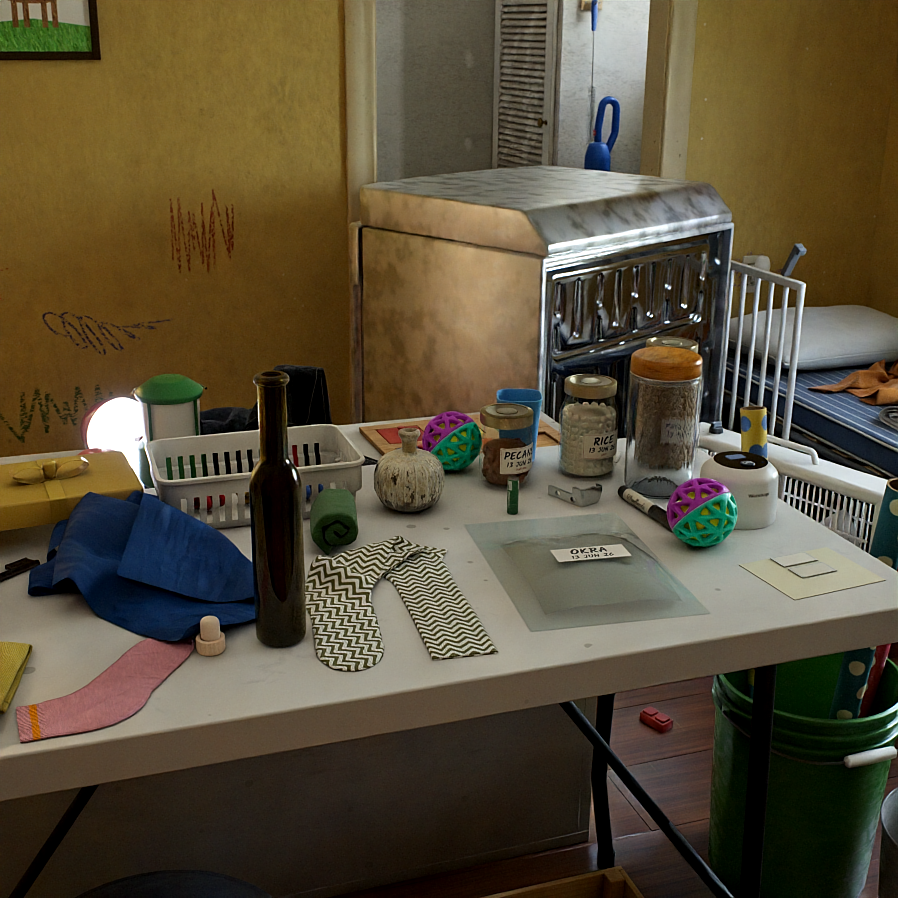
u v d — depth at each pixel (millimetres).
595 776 1911
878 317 3475
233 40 3026
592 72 4403
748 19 3464
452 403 2794
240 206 3162
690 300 2963
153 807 1790
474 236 2644
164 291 3168
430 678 1155
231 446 1613
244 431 1617
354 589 1313
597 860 2024
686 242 2916
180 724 1074
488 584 1352
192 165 3090
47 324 3096
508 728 1957
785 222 3718
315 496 1513
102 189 3037
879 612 1301
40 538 1459
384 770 1904
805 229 3750
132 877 1605
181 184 3096
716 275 3051
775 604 1311
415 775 1927
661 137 3491
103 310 3132
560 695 1195
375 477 1542
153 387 1668
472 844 2009
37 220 3009
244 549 1435
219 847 1849
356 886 1957
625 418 2896
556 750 2004
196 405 1685
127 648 1204
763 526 1511
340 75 3139
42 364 3125
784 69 3552
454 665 1179
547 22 4419
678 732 2417
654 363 1539
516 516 1541
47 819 1739
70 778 1049
